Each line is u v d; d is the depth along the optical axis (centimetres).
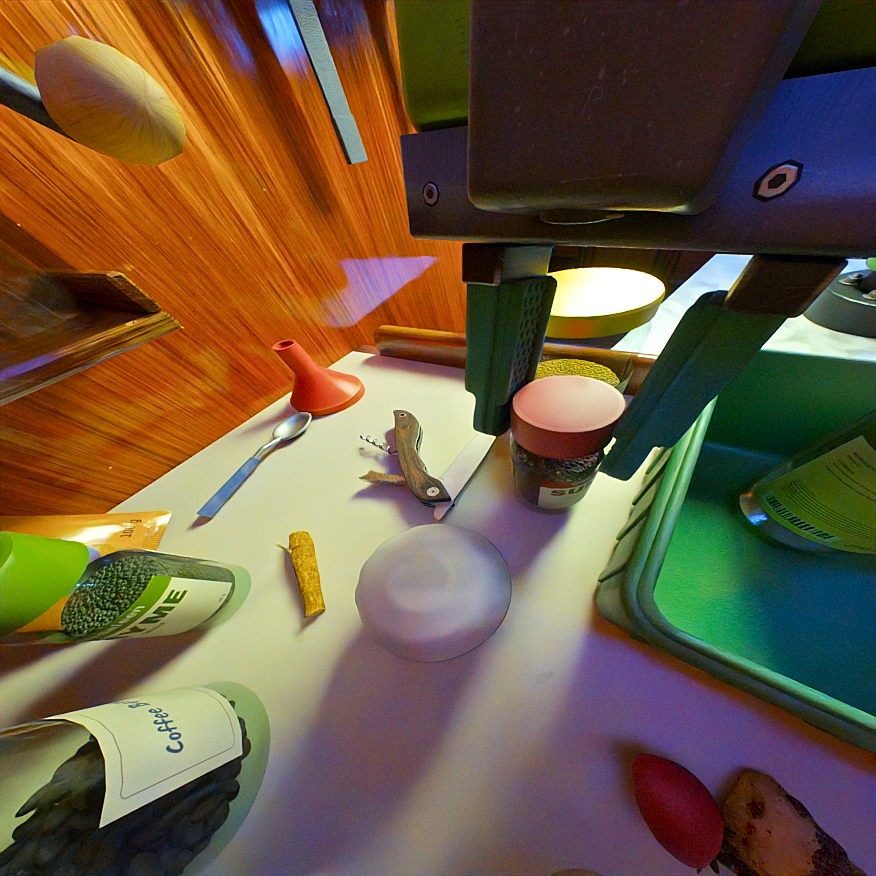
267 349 28.1
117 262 18.7
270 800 11.4
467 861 9.9
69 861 9.1
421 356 31.5
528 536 17.3
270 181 23.3
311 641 15.0
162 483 24.4
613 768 10.9
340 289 31.8
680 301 52.2
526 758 11.3
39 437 18.9
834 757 10.4
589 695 12.3
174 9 16.8
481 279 7.9
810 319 43.2
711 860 8.4
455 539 11.9
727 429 18.4
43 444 19.1
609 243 5.5
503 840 10.1
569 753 11.3
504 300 8.2
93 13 14.9
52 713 14.3
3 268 14.9
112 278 12.4
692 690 12.0
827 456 11.1
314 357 32.4
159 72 17.2
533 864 9.7
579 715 12.0
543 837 10.0
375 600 10.6
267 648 15.1
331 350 33.8
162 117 8.3
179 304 21.8
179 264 21.0
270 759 12.2
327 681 13.8
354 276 32.5
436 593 10.3
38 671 15.7
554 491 14.3
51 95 7.8
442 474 21.3
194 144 19.3
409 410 26.8
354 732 12.5
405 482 20.6
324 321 31.7
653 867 9.4
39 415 18.5
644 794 9.3
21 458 18.6
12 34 13.6
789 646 12.3
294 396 27.6
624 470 10.0
